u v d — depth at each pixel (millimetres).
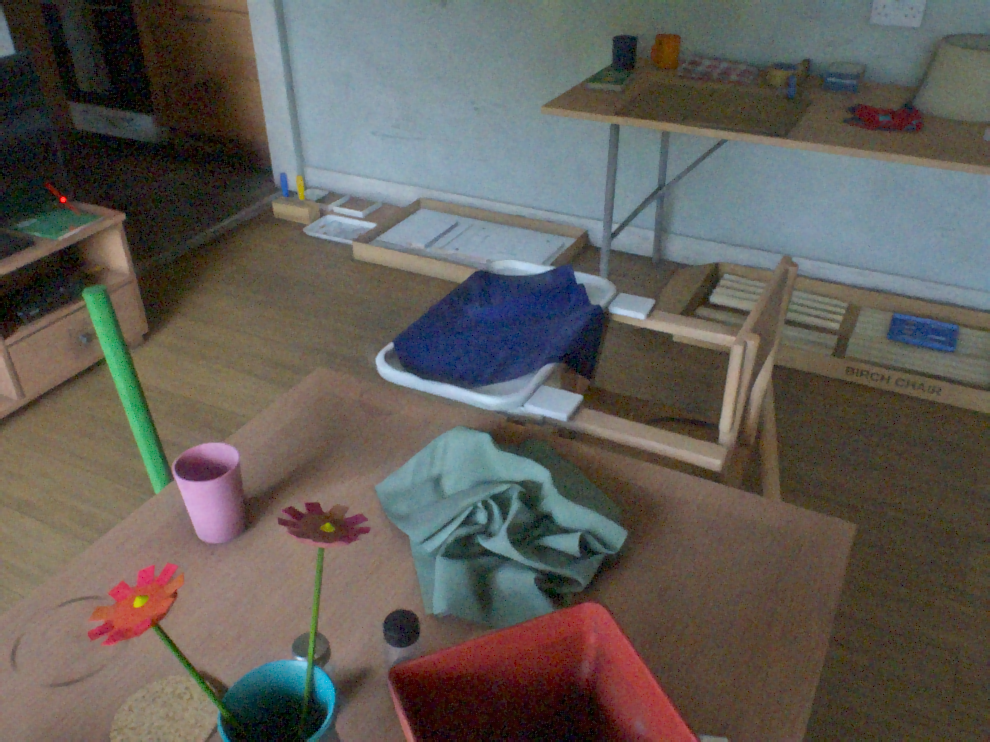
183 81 4215
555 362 1361
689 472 1453
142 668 898
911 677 1781
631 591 979
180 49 4137
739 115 2471
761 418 1535
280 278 3317
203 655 911
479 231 3514
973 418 2524
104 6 4114
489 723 753
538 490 1084
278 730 703
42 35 4504
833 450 2406
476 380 1343
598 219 3478
